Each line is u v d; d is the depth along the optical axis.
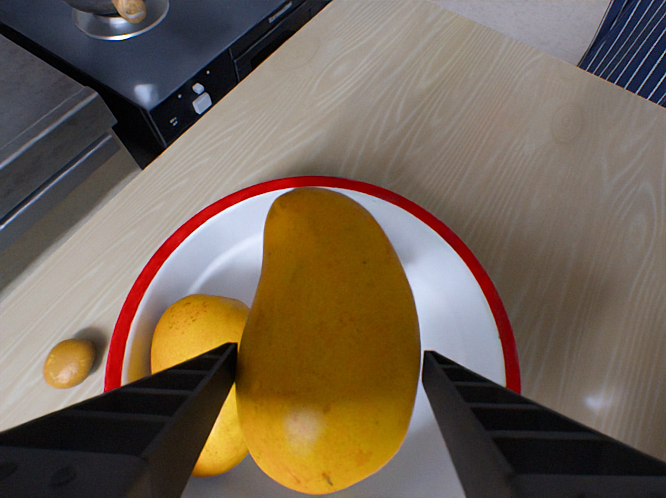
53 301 0.263
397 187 0.321
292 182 0.243
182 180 0.313
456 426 0.093
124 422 0.080
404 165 0.332
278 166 0.324
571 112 0.373
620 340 0.273
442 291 0.266
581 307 0.282
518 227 0.310
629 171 0.344
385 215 0.256
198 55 0.499
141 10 0.328
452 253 0.232
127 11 0.329
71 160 0.372
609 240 0.310
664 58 0.596
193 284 0.261
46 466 0.064
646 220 0.321
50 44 0.495
